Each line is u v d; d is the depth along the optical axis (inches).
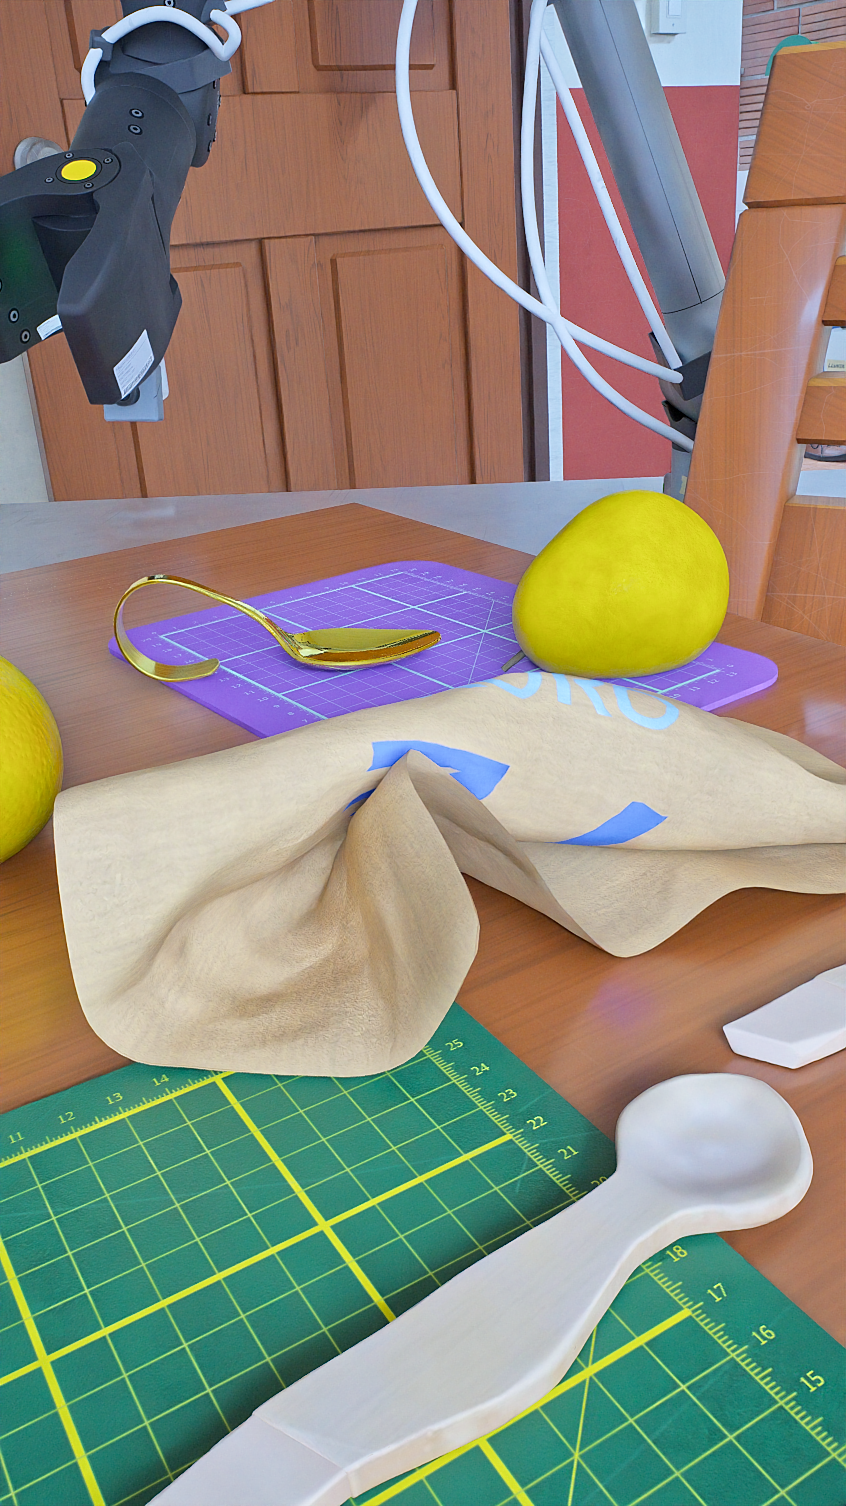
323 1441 6.89
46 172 25.63
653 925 11.92
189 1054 10.43
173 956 10.99
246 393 78.86
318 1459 6.81
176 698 18.77
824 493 38.07
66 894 9.74
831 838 12.65
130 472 76.89
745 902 12.45
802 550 23.46
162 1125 9.75
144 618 22.65
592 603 17.03
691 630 17.32
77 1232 8.77
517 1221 8.61
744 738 12.19
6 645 21.70
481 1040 10.48
